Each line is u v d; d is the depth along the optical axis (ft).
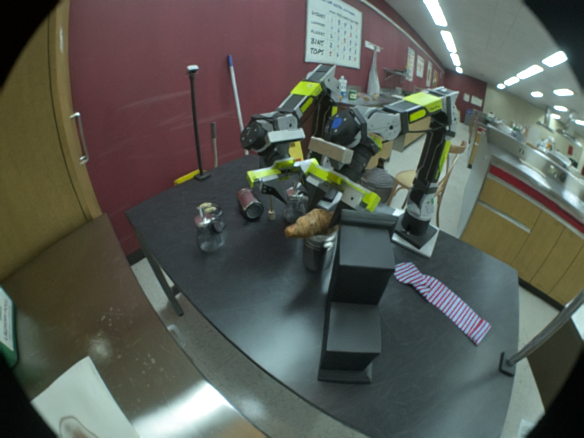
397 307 1.666
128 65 2.944
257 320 1.587
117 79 2.926
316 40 6.226
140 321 0.879
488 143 4.827
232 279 1.882
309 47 6.187
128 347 0.754
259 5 4.185
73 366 0.542
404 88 14.354
